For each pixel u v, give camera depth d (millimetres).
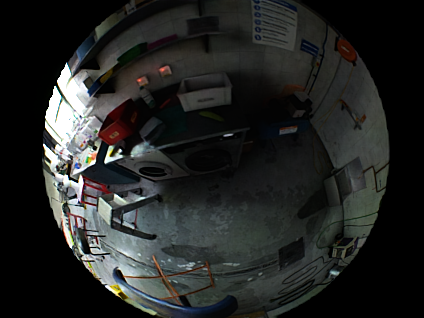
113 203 1295
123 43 275
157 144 614
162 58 573
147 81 694
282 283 439
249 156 1467
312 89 948
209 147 823
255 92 1061
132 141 669
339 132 911
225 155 896
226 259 866
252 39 508
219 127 613
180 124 664
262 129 1168
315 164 1246
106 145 882
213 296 493
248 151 1477
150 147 612
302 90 926
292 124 1120
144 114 806
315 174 1177
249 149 1416
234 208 1179
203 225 1116
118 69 373
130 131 665
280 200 1132
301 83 894
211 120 646
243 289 542
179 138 611
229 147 877
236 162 1310
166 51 527
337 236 491
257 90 1036
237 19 336
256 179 1309
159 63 605
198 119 664
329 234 632
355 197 486
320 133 1403
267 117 1112
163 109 782
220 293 532
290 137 1526
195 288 600
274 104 1002
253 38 496
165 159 901
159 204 1278
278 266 670
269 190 1217
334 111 911
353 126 567
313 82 791
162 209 1243
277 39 458
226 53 643
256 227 1029
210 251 941
